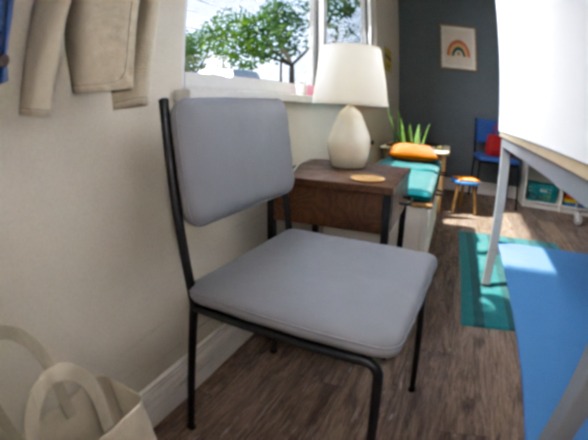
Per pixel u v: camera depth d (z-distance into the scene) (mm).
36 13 401
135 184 752
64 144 566
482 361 1109
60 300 591
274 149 895
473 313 1417
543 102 654
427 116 3709
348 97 1123
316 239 948
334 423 900
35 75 416
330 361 1176
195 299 699
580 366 331
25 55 427
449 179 3775
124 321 757
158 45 732
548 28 541
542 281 1165
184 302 959
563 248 2109
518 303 1031
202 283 714
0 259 464
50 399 552
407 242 1473
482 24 3159
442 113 3632
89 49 447
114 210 705
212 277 731
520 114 945
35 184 521
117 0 436
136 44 546
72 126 575
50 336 566
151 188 799
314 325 593
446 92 3552
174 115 636
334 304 637
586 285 1092
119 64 468
